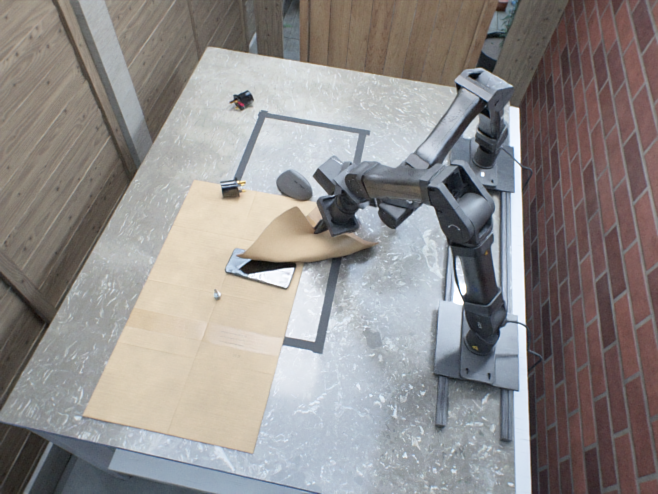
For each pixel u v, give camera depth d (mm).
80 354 1093
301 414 1043
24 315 1318
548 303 1765
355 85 1654
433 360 1124
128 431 1008
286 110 1569
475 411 1064
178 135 1485
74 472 1653
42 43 1192
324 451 1004
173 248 1254
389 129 1543
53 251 1388
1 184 1151
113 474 1556
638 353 1171
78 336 1116
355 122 1553
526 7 2300
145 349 1102
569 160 1839
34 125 1220
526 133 2476
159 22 1726
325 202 1191
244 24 2565
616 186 1440
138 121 1629
